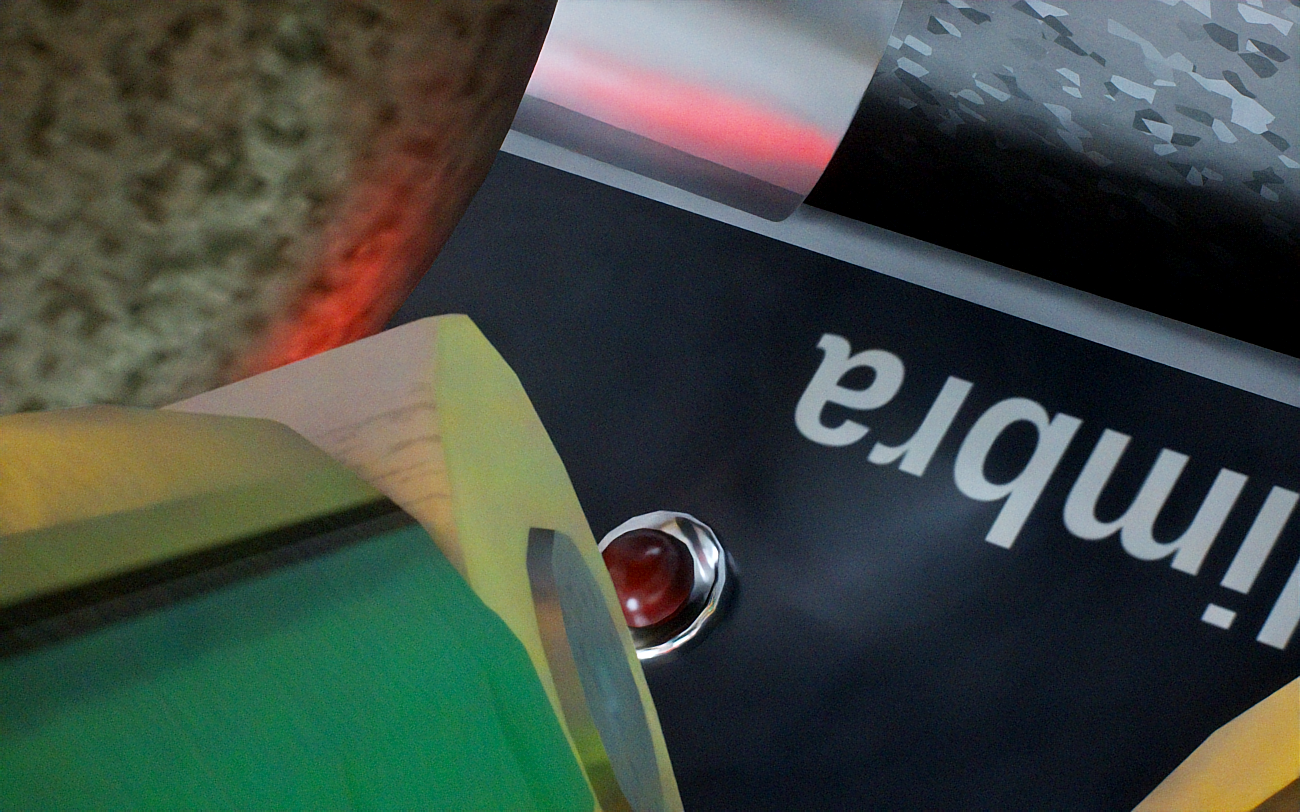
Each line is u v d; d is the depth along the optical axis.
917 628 0.228
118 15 0.155
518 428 0.081
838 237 0.248
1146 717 0.218
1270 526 0.221
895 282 0.242
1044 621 0.224
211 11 0.157
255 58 0.159
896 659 0.228
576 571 0.079
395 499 0.072
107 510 0.055
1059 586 0.225
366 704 0.057
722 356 0.245
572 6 0.214
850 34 0.217
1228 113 0.232
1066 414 0.231
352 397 0.074
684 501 0.240
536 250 0.256
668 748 0.231
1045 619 0.224
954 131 0.259
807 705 0.229
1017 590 0.226
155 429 0.064
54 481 0.054
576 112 0.219
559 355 0.251
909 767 0.223
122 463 0.058
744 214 0.252
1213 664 0.218
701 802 0.228
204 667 0.051
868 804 0.223
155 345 0.167
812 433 0.239
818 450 0.238
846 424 0.238
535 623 0.075
